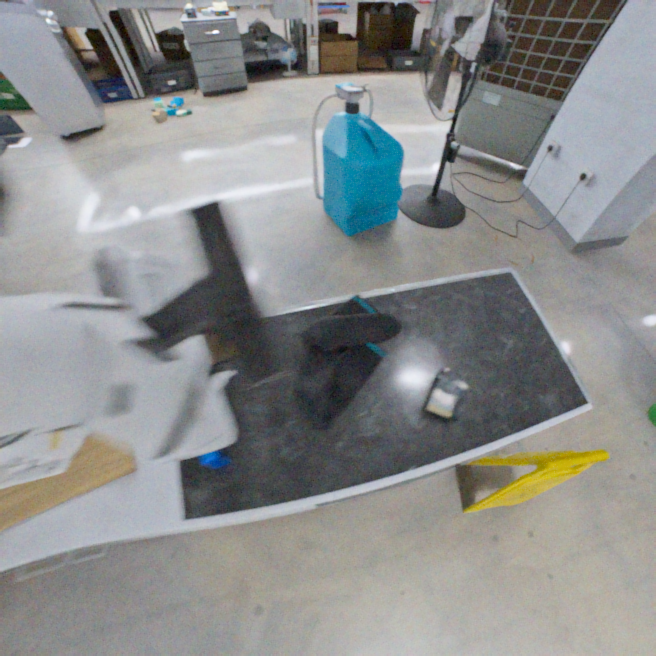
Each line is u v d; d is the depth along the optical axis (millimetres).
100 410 176
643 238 2258
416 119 3145
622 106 1541
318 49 3759
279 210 2242
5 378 124
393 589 1103
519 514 1242
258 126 2987
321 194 2346
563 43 1783
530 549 1164
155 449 181
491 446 553
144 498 493
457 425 575
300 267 1957
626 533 1188
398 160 1767
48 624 1021
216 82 3385
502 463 986
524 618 1042
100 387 172
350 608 1066
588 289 1934
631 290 1945
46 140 2996
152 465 524
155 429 177
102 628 1012
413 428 572
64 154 2829
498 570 1127
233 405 590
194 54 3078
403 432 569
